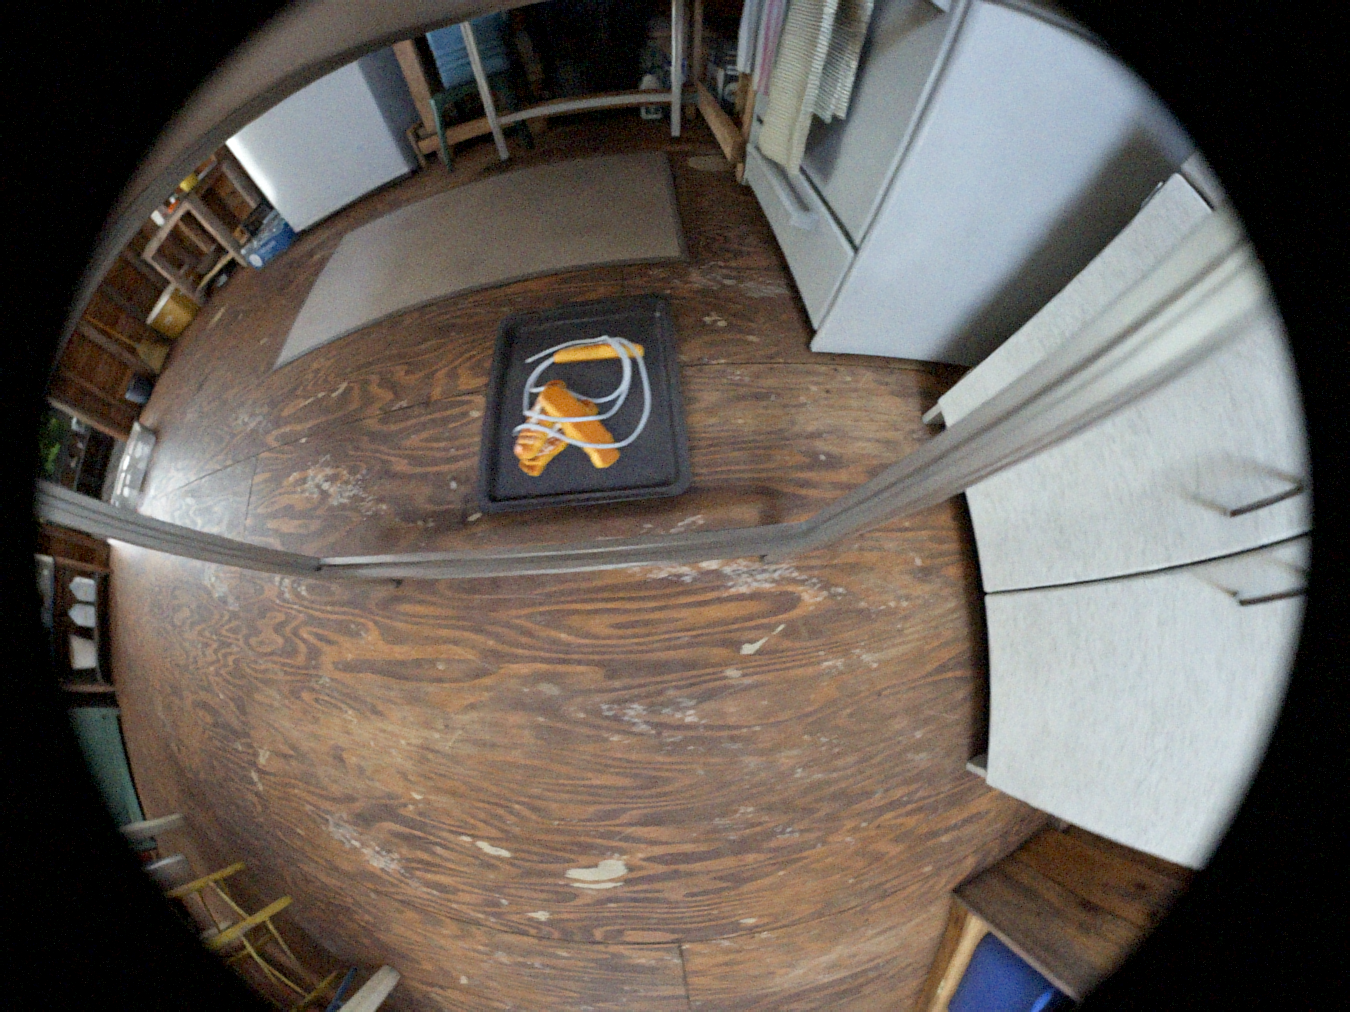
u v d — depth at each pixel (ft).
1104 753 0.641
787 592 1.948
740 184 2.920
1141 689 0.554
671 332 2.206
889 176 0.990
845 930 1.315
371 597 1.885
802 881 1.476
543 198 2.845
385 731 1.669
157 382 2.752
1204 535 0.357
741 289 2.484
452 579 1.935
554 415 1.934
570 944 1.302
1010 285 1.356
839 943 1.275
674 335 2.201
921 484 0.633
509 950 1.235
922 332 1.943
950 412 1.866
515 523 2.024
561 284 2.490
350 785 1.523
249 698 1.580
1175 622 0.456
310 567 1.201
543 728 1.744
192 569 1.812
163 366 2.884
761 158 1.904
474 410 2.206
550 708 1.775
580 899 1.435
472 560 1.291
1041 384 0.316
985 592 1.858
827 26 0.547
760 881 1.489
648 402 2.189
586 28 1.894
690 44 3.188
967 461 0.495
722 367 2.291
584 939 1.325
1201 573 0.361
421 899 1.304
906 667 1.833
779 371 2.294
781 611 1.923
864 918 1.337
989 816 1.496
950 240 1.183
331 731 1.621
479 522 2.022
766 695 1.809
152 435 2.241
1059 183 0.605
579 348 2.121
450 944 1.182
